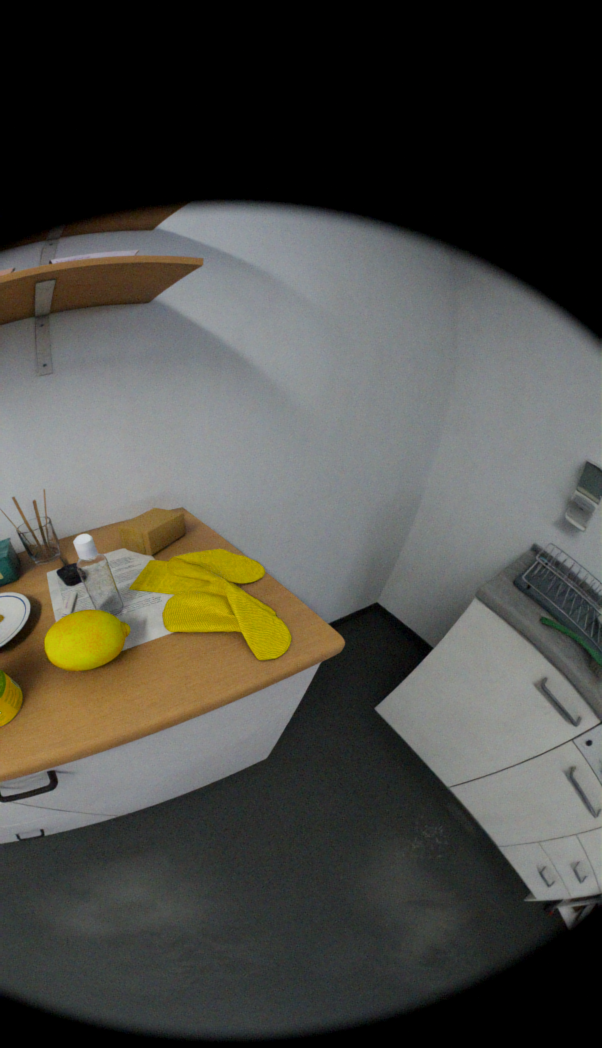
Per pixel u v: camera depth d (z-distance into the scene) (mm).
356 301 290
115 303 206
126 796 574
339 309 316
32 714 281
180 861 746
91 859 715
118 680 319
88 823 722
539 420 418
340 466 753
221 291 241
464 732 709
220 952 428
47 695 300
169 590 425
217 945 457
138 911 564
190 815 887
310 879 679
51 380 304
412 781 935
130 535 475
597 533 444
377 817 843
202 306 269
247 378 450
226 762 700
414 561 1272
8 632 357
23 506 467
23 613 377
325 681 1314
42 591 434
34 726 270
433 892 529
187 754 486
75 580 436
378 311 320
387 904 538
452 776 782
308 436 631
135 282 138
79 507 533
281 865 733
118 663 336
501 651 545
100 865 701
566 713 363
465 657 653
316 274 205
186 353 360
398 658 1398
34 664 331
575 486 447
